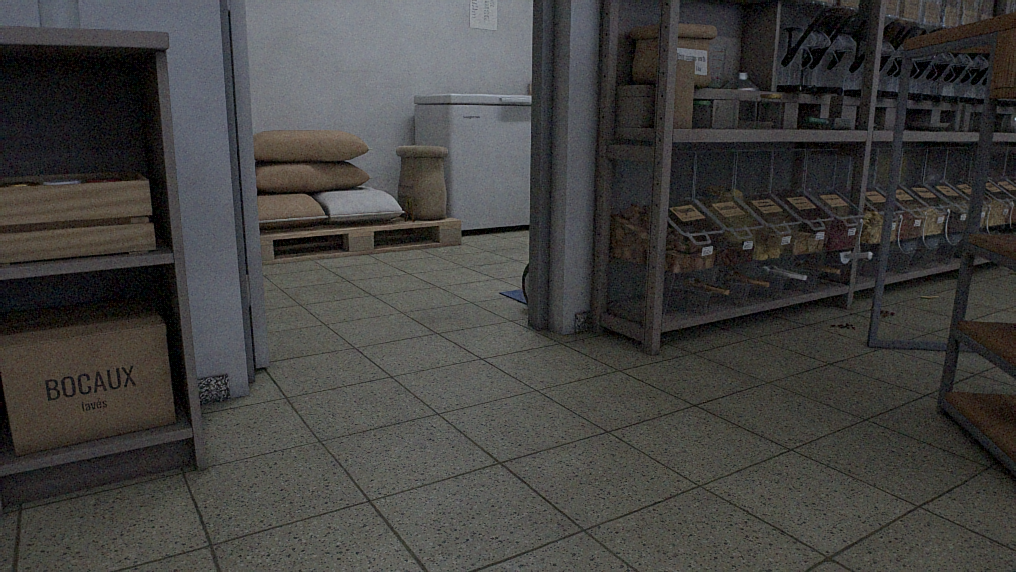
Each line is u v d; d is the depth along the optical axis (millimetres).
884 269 2251
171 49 1607
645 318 2224
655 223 2132
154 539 1225
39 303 1539
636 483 1446
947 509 1343
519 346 2298
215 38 1653
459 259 3651
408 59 4514
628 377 2035
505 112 4294
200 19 1626
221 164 1720
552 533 1270
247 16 3944
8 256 1233
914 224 2827
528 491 1412
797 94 2559
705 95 2307
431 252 3826
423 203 3937
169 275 1464
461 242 4049
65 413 1334
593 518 1318
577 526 1292
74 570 1131
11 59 1417
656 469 1505
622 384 1982
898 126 2145
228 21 1839
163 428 1438
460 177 4220
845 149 2702
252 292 1994
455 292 2979
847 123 2545
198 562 1165
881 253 2241
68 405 1335
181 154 1666
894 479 1460
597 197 2350
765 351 2270
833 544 1235
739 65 2583
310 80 4210
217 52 1662
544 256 2417
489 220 4391
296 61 4143
